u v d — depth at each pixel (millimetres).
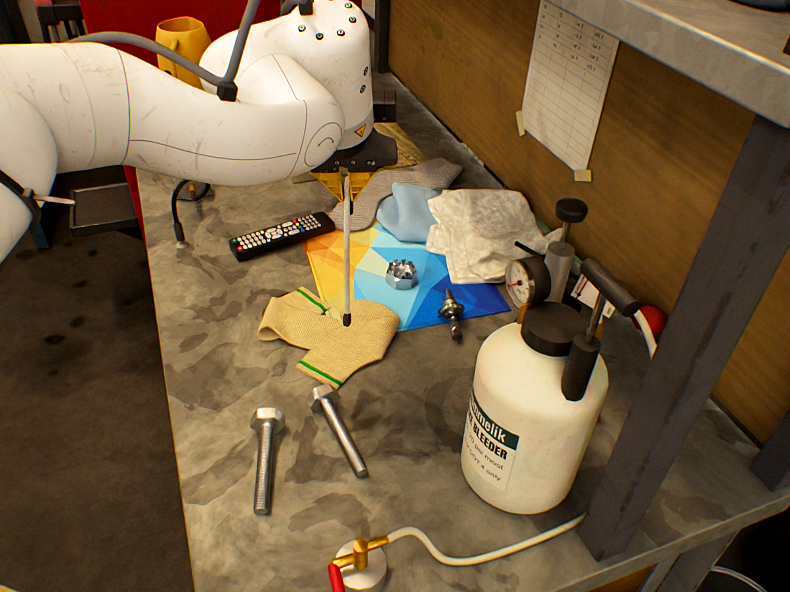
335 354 924
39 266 2492
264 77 512
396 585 672
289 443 807
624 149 939
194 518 722
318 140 514
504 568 691
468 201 1191
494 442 673
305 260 1106
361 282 1062
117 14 1632
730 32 400
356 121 621
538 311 638
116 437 1883
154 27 1682
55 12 1653
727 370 840
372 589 654
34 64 387
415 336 969
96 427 1908
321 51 537
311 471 776
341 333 953
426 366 921
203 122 445
